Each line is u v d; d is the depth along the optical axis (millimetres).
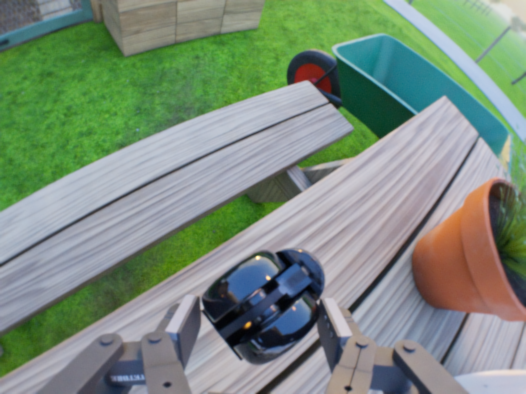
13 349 591
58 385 54
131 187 541
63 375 58
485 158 473
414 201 337
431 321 261
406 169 362
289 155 698
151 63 1333
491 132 972
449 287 221
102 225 487
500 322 288
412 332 249
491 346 265
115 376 76
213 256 234
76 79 1152
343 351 84
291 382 199
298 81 1350
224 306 110
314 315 114
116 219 502
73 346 164
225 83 1398
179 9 1259
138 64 1306
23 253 419
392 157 365
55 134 988
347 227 287
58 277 414
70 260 436
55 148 961
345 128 814
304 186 714
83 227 473
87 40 1304
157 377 62
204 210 566
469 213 203
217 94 1342
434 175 378
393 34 2600
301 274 129
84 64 1211
